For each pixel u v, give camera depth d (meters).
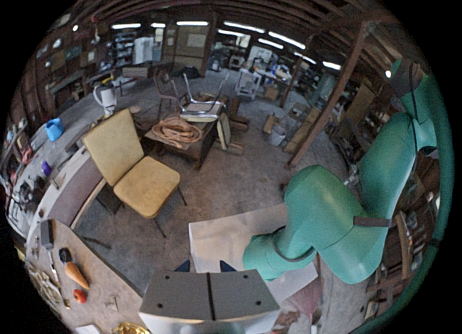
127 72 2.587
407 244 0.453
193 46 3.532
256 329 0.080
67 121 1.608
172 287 0.112
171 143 1.195
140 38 3.285
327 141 3.231
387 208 0.106
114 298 0.212
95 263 0.267
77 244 0.270
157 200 0.816
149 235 1.029
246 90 3.795
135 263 0.825
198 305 0.092
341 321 0.499
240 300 0.102
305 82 6.348
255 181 1.718
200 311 0.084
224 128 1.594
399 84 0.073
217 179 1.612
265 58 5.797
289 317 0.690
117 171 0.796
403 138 0.099
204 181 1.554
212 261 0.390
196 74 4.028
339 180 0.176
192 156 1.669
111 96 1.717
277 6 1.442
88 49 1.704
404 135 0.097
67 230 0.276
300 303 0.747
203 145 1.430
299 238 0.202
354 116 2.644
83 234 0.760
